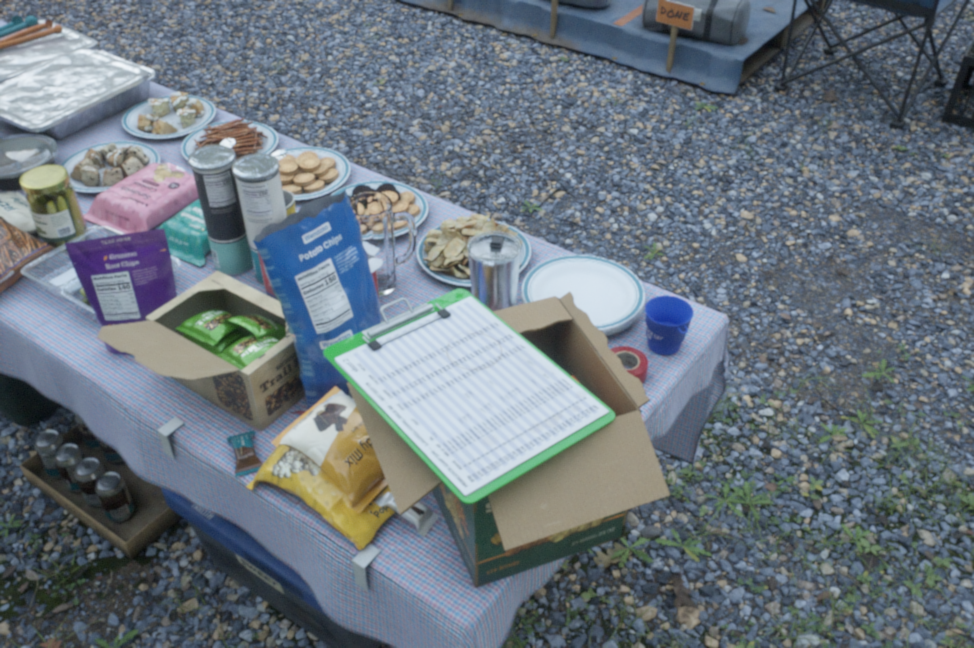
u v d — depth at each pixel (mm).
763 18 4212
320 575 1342
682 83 4045
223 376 1414
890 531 2205
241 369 1420
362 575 1259
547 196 3342
